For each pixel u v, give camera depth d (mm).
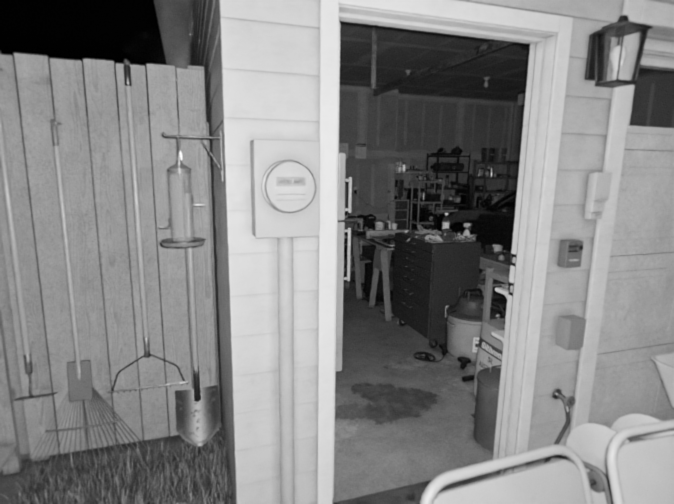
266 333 1640
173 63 7001
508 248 6176
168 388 2421
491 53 5857
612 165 1971
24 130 2002
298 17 1466
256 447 1712
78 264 2171
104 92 2071
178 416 2299
